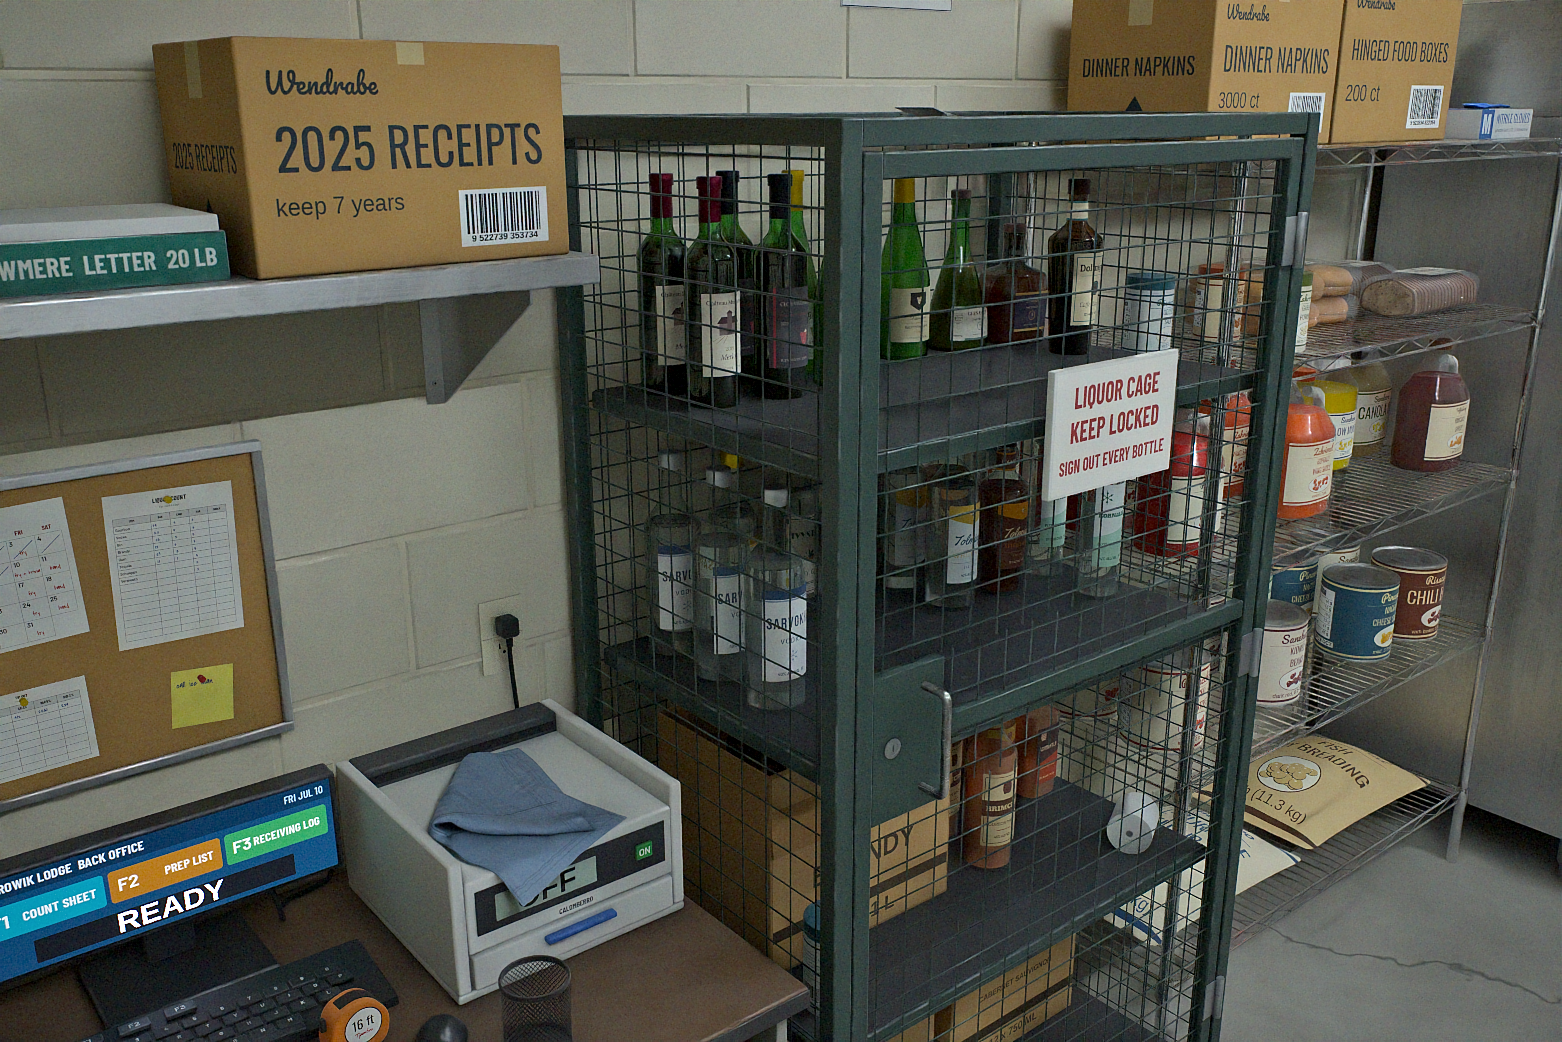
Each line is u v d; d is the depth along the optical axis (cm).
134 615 166.8
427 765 185.9
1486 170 305.1
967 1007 235.4
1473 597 325.8
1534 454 308.6
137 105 155.4
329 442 178.8
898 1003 191.9
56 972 172.1
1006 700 181.3
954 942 205.7
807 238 221.9
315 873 176.5
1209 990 235.6
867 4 218.3
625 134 171.8
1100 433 179.6
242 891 170.5
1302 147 194.9
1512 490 306.7
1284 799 311.1
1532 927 308.7
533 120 157.6
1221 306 220.3
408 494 187.6
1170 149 175.9
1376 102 252.8
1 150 148.0
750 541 206.3
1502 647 322.6
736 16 203.6
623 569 213.7
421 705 196.5
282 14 163.0
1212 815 226.8
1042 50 246.5
